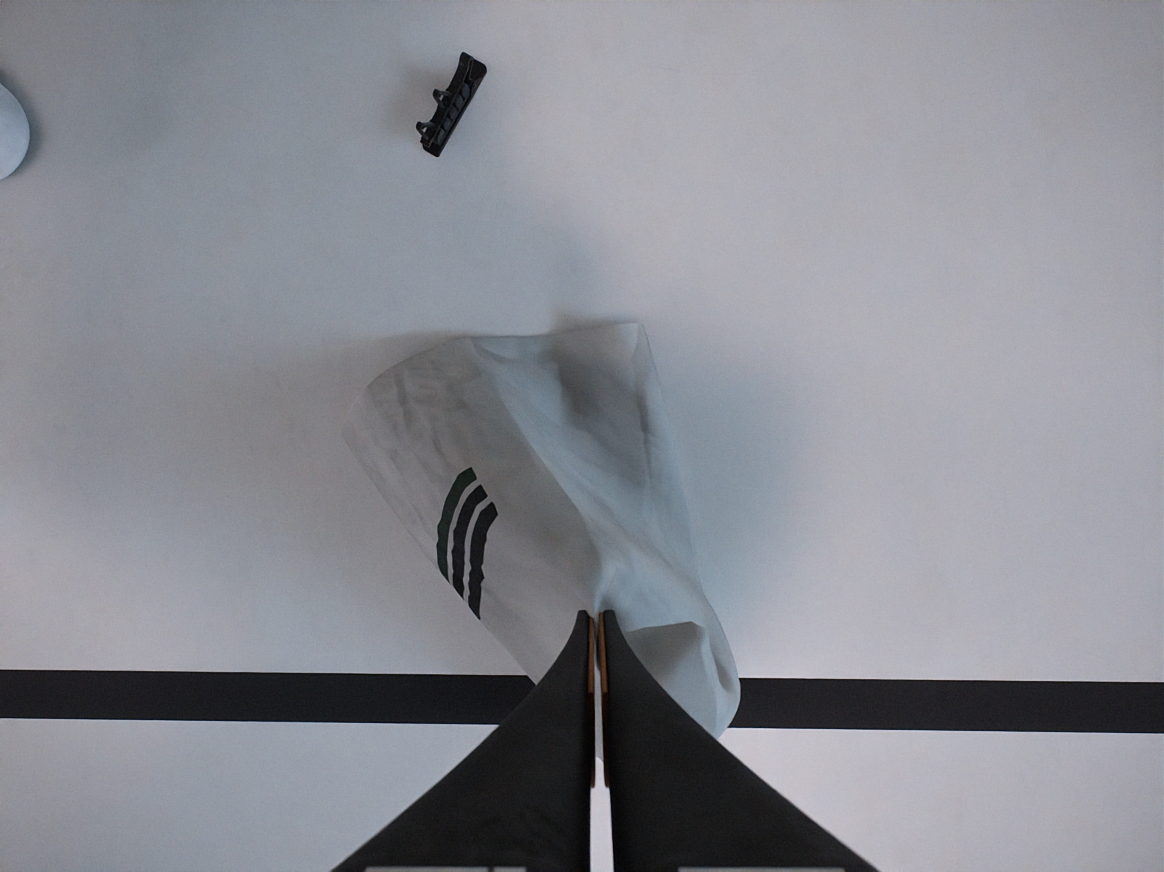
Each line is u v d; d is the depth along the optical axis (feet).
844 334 0.862
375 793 0.884
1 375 0.894
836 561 0.865
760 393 0.866
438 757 0.881
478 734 0.880
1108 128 0.851
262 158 0.882
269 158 0.881
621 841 0.237
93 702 0.893
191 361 0.886
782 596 0.867
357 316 0.880
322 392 0.882
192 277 0.886
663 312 0.869
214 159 0.883
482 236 0.874
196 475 0.887
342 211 0.879
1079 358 0.854
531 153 0.872
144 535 0.890
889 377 0.861
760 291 0.865
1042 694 0.858
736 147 0.864
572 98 0.870
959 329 0.858
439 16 0.874
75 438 0.892
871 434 0.862
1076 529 0.856
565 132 0.870
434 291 0.877
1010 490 0.858
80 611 0.893
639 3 0.866
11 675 0.896
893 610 0.863
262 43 0.880
